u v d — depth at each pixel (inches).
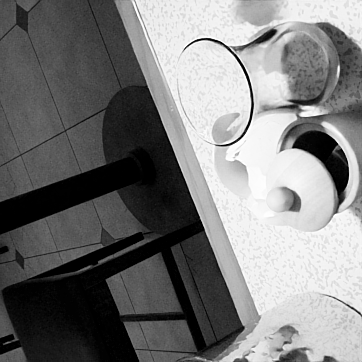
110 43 73.37
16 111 96.43
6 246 115.23
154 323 85.49
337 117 14.34
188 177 21.02
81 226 92.36
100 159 82.80
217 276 71.95
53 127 89.45
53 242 100.97
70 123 85.64
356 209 16.33
